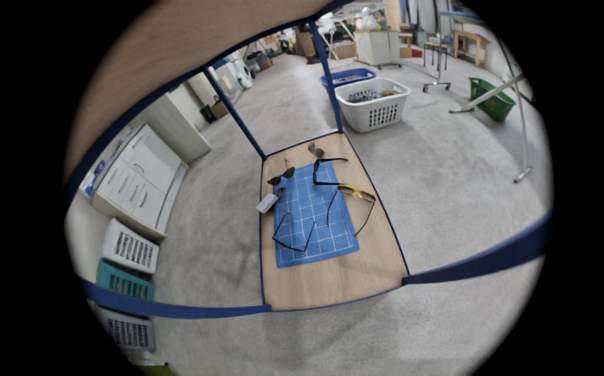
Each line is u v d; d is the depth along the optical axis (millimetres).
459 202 561
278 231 600
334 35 2390
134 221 838
